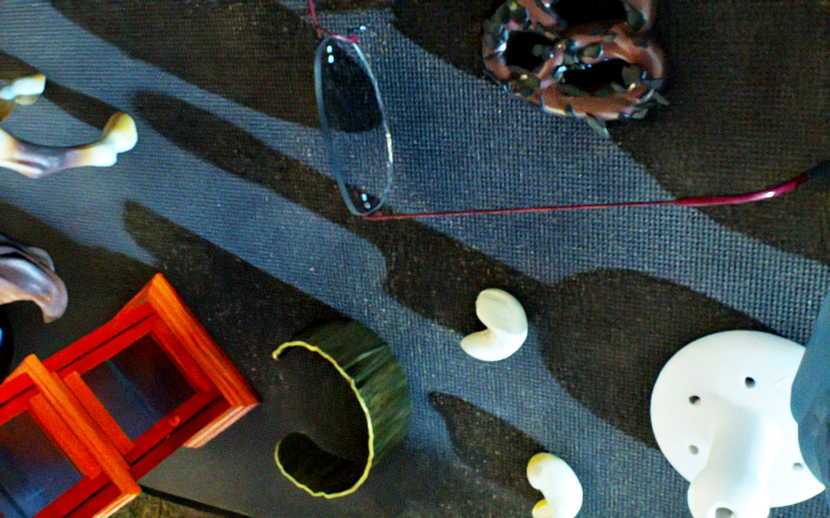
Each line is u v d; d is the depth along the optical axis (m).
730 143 0.236
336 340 0.304
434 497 0.331
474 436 0.312
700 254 0.251
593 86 0.243
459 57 0.262
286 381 0.342
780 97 0.227
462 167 0.275
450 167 0.277
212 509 0.400
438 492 0.329
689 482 0.280
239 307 0.339
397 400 0.310
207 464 0.382
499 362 0.295
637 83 0.232
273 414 0.352
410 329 0.307
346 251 0.306
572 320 0.278
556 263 0.273
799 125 0.227
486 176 0.272
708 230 0.248
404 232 0.293
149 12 0.306
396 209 0.291
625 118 0.240
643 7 0.226
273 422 0.354
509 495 0.315
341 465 0.340
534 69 0.245
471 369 0.302
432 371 0.309
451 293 0.294
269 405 0.352
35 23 0.332
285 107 0.296
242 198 0.318
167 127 0.322
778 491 0.255
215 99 0.307
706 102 0.235
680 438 0.263
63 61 0.332
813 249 0.237
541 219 0.269
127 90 0.324
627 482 0.291
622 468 0.290
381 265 0.302
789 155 0.231
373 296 0.309
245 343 0.345
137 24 0.310
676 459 0.268
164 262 0.348
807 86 0.223
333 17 0.275
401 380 0.312
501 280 0.284
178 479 0.395
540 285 0.278
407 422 0.320
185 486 0.395
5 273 0.290
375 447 0.302
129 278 0.360
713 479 0.221
